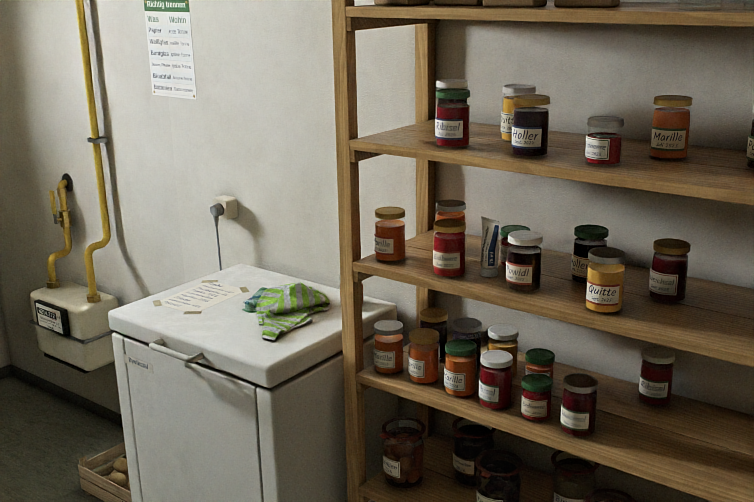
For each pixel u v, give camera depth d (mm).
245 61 2526
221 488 2220
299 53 2392
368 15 1799
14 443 3343
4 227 3622
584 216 1993
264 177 2601
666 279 1706
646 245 1919
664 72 1799
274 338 2109
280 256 2646
